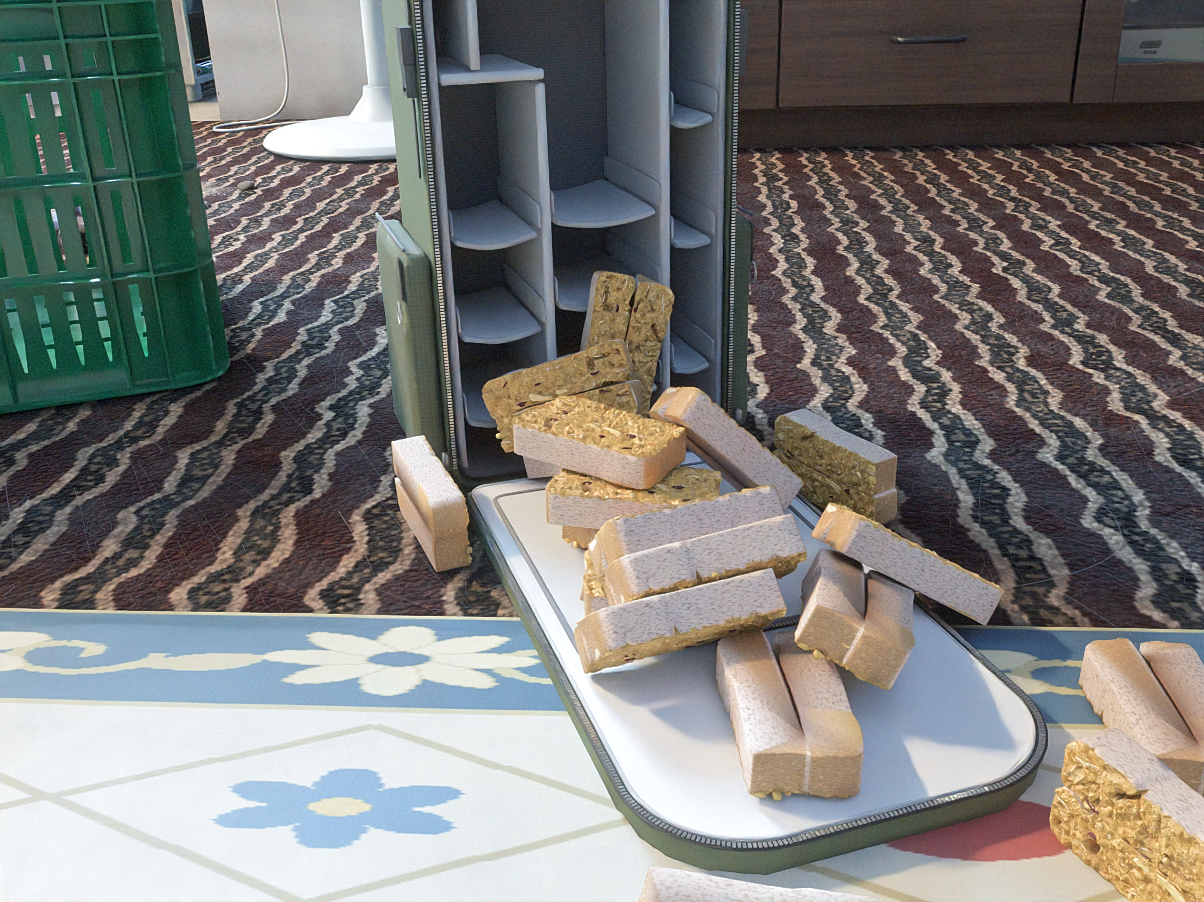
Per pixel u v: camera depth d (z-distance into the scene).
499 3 0.721
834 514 0.559
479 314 0.736
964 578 0.545
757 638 0.504
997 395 0.847
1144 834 0.395
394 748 0.496
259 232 1.381
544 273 0.688
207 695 0.535
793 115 1.785
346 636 0.577
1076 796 0.425
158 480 0.753
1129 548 0.638
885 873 0.424
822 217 1.372
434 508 0.615
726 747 0.470
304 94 2.217
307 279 1.185
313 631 0.582
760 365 0.918
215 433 0.822
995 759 0.459
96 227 0.849
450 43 0.670
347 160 1.784
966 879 0.420
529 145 0.676
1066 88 1.692
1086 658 0.513
